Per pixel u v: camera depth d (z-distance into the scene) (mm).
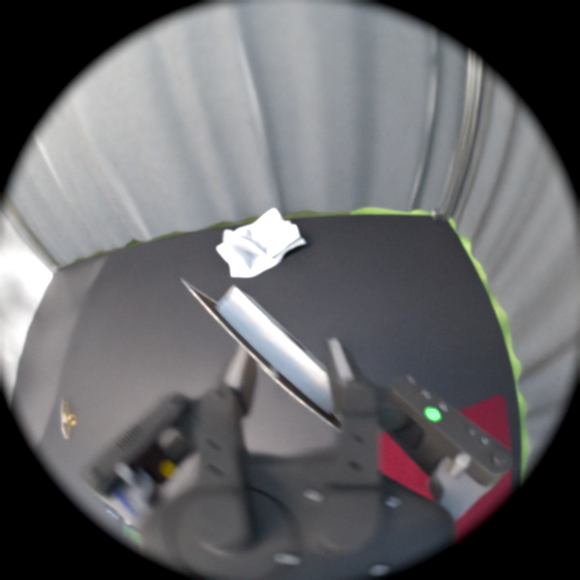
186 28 186
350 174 531
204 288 539
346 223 604
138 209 606
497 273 383
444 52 194
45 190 436
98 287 625
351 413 67
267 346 120
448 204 519
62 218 571
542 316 233
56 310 612
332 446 311
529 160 195
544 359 214
